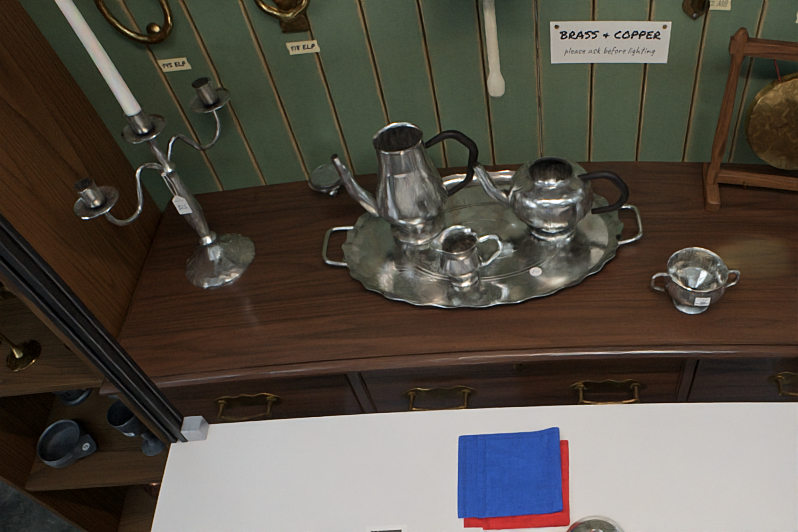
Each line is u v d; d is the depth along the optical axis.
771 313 1.004
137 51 0.884
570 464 0.883
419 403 1.101
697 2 0.845
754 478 0.875
